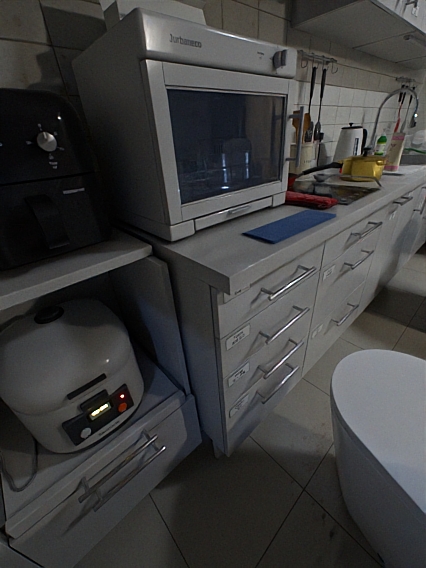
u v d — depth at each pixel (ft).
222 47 1.602
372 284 4.611
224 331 1.837
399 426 1.901
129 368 2.069
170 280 2.054
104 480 1.896
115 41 1.451
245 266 1.547
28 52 1.972
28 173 1.451
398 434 1.853
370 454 1.771
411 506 1.552
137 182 1.922
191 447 2.924
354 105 5.598
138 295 2.454
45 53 2.037
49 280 1.538
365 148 3.657
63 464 1.993
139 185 1.917
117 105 1.705
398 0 3.345
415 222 5.359
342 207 2.561
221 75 1.666
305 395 3.806
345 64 4.834
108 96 1.746
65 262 1.757
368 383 2.232
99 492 2.035
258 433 3.361
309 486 2.829
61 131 1.484
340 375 2.323
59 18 2.023
